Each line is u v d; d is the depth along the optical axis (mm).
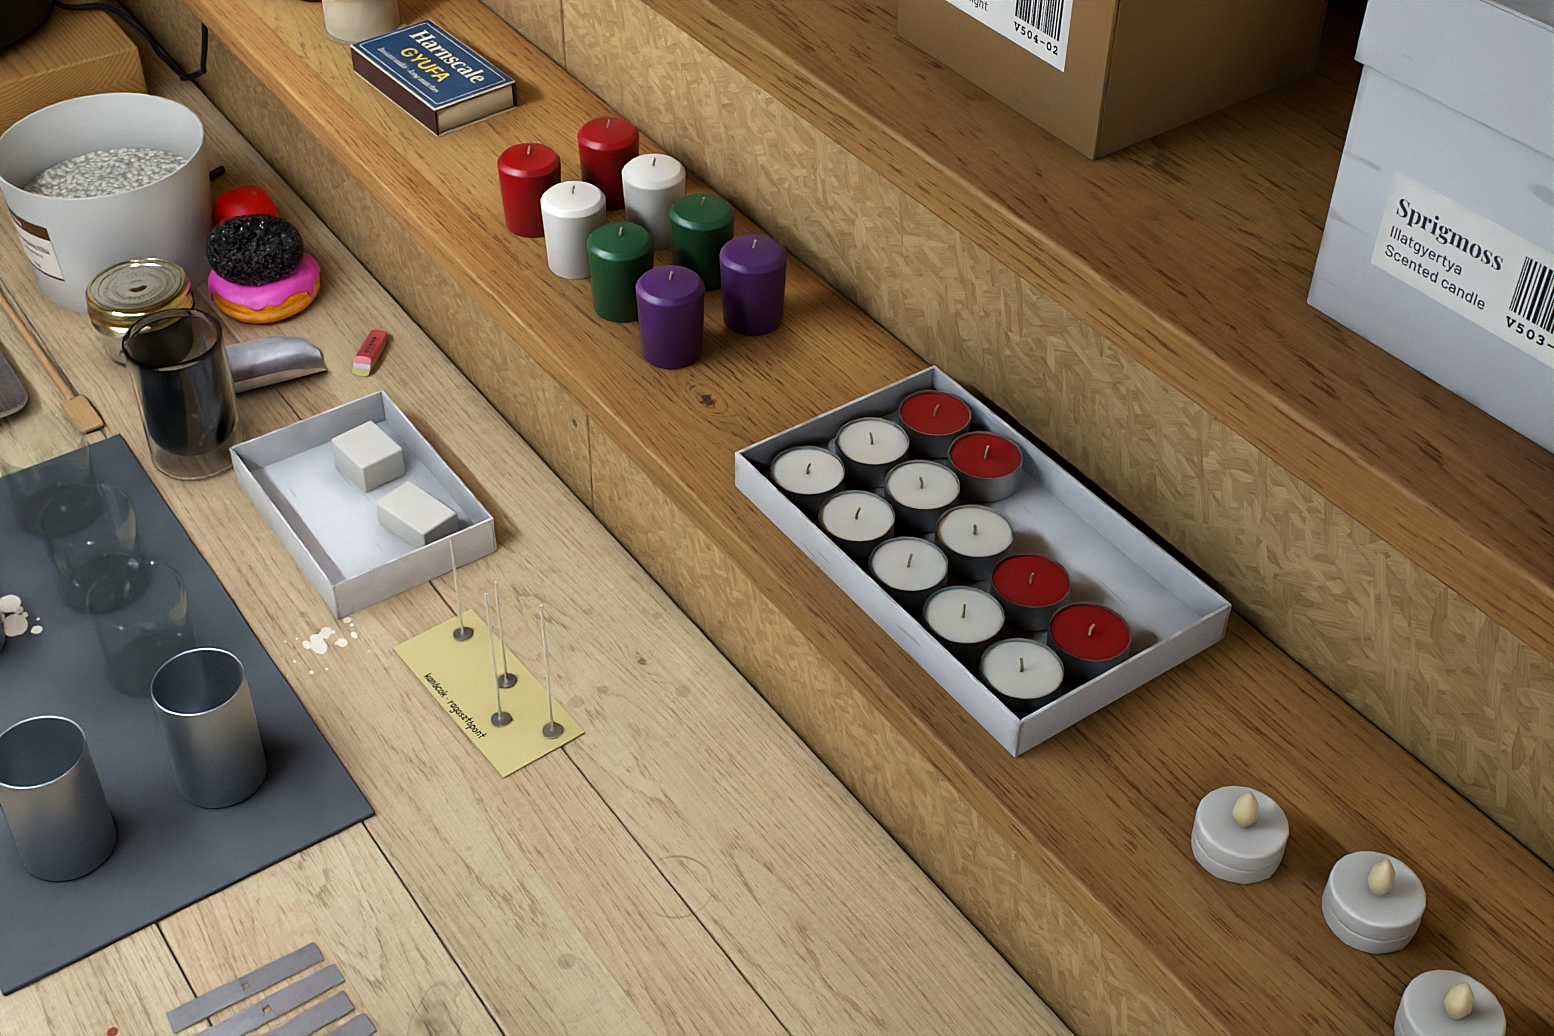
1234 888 766
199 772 1269
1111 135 614
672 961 1211
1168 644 844
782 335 1050
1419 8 482
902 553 889
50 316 1737
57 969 1198
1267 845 760
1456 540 483
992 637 845
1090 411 930
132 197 1664
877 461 940
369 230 1761
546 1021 1176
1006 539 897
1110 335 571
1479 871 774
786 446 956
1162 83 615
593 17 1221
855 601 888
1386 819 794
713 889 1255
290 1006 1179
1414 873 751
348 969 1203
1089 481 952
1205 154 620
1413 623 795
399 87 1224
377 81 1247
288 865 1265
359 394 1655
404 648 1417
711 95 1130
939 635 845
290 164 1893
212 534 1514
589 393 1010
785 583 898
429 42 1263
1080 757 818
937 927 1235
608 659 1415
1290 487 828
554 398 1525
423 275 1681
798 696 1342
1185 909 757
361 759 1336
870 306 1066
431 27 1279
